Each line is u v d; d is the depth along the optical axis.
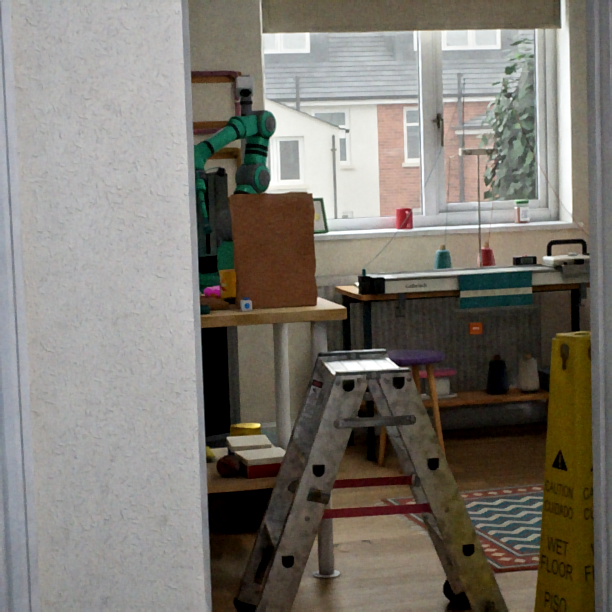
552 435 3.765
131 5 2.011
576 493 3.690
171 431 2.071
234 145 7.321
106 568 2.066
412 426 4.325
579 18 7.671
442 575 5.149
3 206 1.981
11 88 1.970
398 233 7.515
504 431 7.591
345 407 4.298
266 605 4.324
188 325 2.064
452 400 7.243
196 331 3.210
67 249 2.019
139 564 2.076
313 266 5.137
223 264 5.919
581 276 7.108
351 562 5.343
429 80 7.685
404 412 4.319
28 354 2.018
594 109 3.299
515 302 7.027
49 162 2.004
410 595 4.937
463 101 7.030
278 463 5.177
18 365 2.003
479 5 7.598
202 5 7.230
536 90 7.848
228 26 7.266
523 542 5.495
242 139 6.109
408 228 7.597
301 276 5.138
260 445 5.336
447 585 4.837
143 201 2.036
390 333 7.508
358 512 4.364
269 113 6.011
